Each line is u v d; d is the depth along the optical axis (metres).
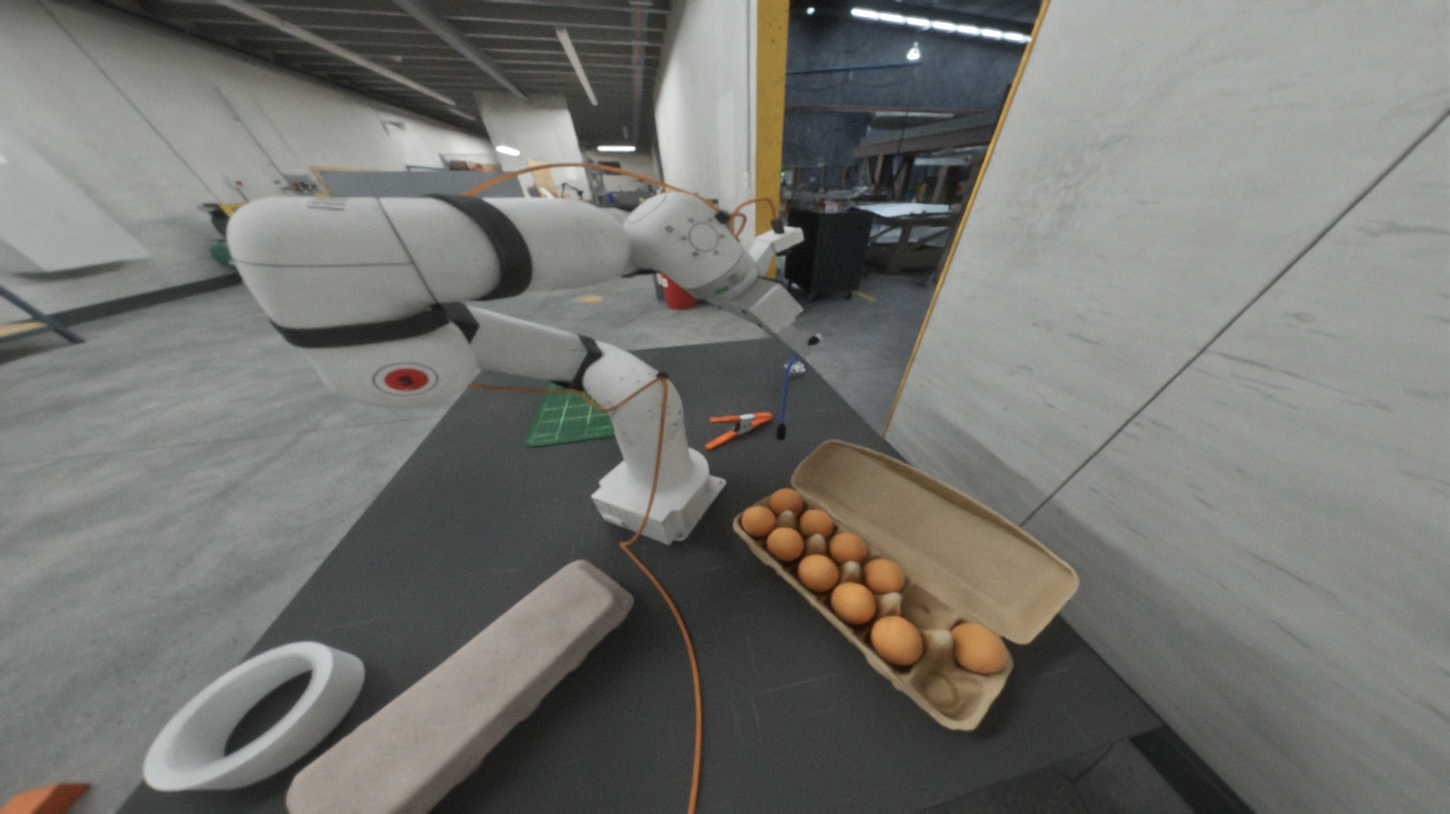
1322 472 0.454
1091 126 0.613
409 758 0.258
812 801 0.276
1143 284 0.586
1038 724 0.313
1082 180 0.640
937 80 19.049
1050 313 0.734
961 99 19.862
